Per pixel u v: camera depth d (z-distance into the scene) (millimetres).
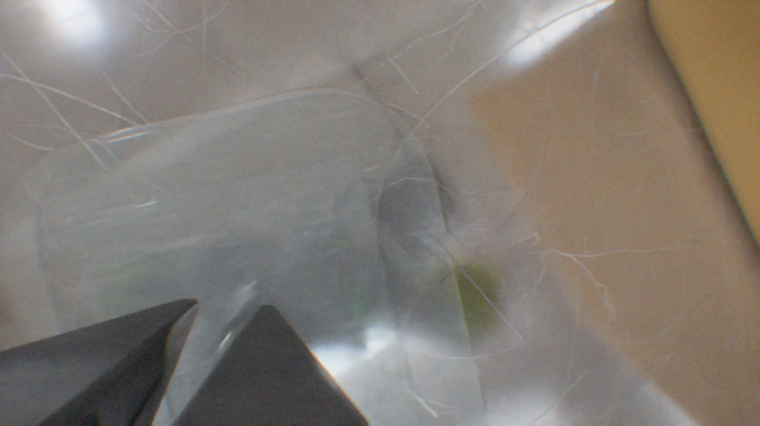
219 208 120
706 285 120
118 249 122
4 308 125
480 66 115
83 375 71
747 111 98
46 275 124
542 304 122
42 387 67
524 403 126
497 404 126
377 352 125
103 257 123
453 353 124
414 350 124
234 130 118
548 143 117
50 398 64
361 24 114
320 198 120
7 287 124
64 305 125
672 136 116
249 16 114
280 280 123
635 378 124
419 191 119
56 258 123
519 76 115
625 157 117
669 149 116
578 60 114
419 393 126
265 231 121
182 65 116
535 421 126
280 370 79
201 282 123
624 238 119
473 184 118
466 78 115
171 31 115
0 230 122
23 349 78
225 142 118
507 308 122
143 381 87
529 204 119
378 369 125
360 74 115
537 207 119
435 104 116
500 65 114
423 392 126
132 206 121
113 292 124
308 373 79
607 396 125
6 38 116
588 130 116
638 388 124
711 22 93
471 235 120
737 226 118
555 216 119
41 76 117
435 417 127
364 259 121
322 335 124
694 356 123
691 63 104
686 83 110
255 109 117
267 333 95
